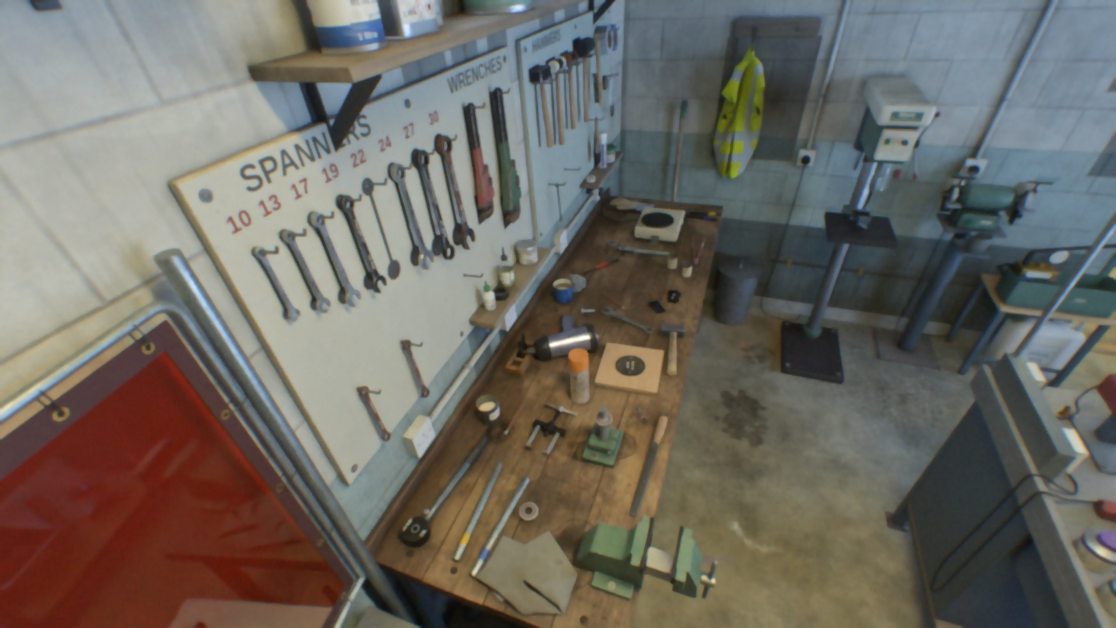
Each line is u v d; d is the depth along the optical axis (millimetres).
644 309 2035
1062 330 2593
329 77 702
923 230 2770
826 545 2094
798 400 2749
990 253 2720
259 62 761
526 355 1795
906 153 2088
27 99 525
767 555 2075
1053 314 2453
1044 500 1240
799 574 2006
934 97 2390
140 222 646
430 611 1517
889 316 3144
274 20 772
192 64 672
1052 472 1287
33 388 498
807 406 2711
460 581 1195
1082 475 1341
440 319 1366
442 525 1316
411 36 877
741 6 2441
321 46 795
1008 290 2513
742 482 2359
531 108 1689
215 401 715
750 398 2782
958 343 3039
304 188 859
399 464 1335
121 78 599
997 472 1493
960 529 1630
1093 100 2197
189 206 683
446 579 1201
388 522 1298
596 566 1165
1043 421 1325
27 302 554
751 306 3459
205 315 676
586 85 2064
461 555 1235
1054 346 2628
